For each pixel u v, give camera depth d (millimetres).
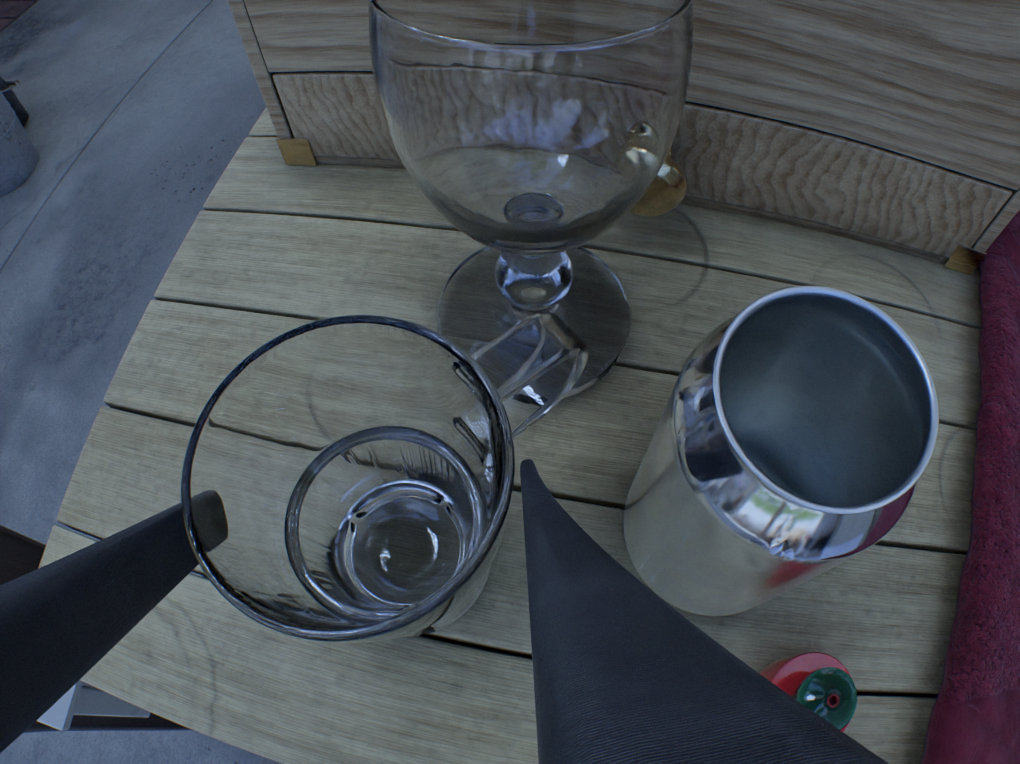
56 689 83
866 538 122
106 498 240
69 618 90
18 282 1296
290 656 211
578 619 64
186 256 298
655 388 254
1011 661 176
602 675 52
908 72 194
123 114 1578
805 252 284
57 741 829
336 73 264
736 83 227
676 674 50
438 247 291
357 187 312
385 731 198
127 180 1426
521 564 224
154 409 259
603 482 237
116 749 828
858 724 188
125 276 1270
